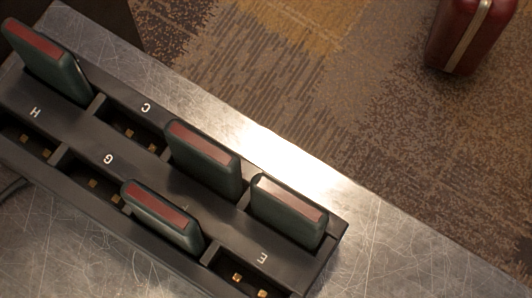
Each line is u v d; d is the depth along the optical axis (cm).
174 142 53.4
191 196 59.4
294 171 65.9
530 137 163.6
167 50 169.1
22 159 60.2
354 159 162.1
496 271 63.6
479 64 157.2
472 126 164.2
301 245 59.2
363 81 167.1
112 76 62.2
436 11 171.9
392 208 65.0
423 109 165.3
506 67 168.1
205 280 57.5
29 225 64.6
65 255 63.9
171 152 57.6
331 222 58.8
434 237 64.3
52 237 64.3
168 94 67.9
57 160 60.2
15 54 69.0
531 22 171.2
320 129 164.0
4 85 61.9
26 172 59.9
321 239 61.7
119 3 104.2
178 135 52.8
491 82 167.1
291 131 163.9
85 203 59.2
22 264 63.7
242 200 59.3
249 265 58.5
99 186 63.7
